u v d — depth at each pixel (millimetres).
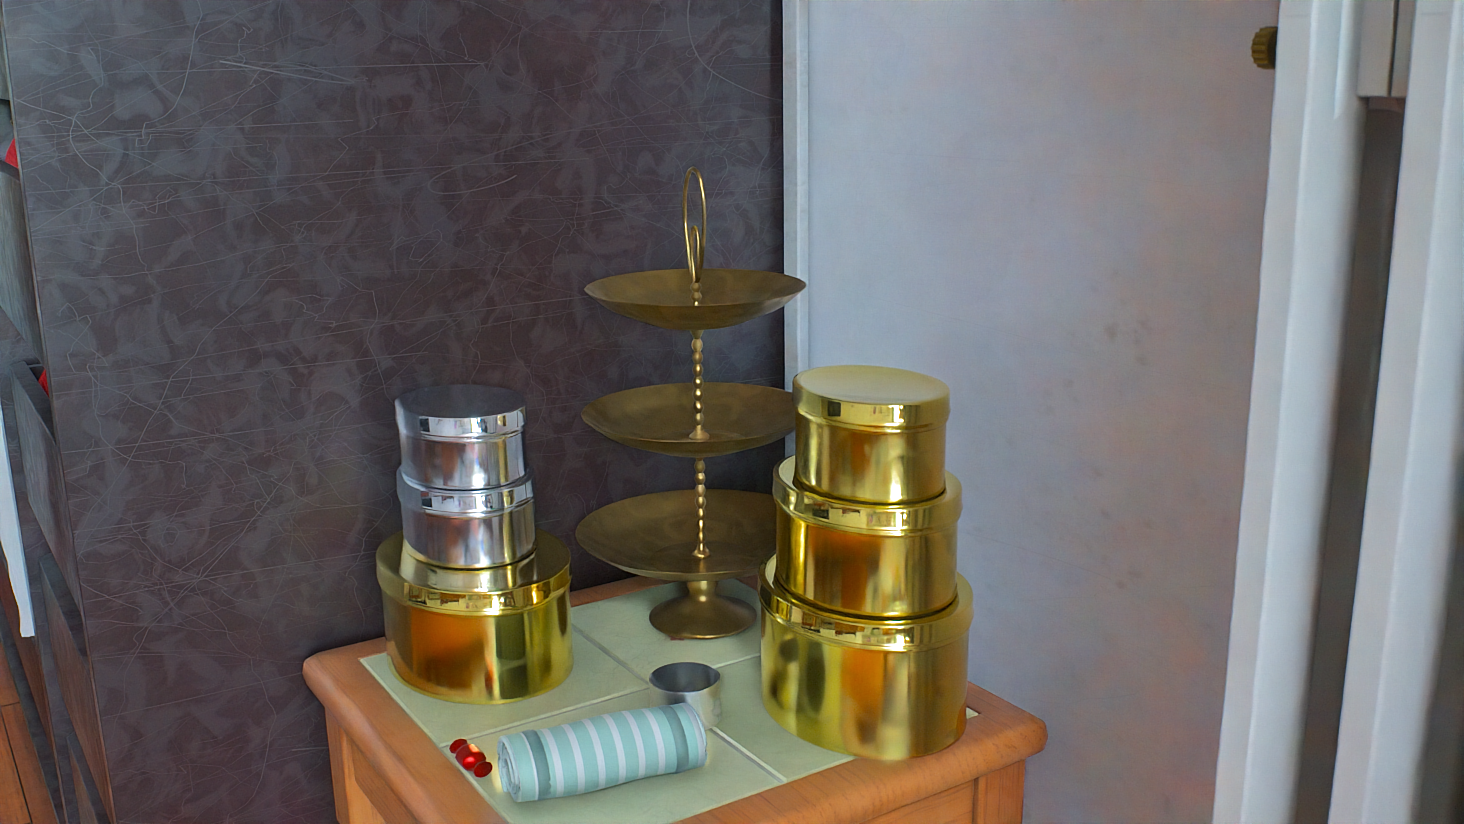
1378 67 507
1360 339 567
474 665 899
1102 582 920
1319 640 606
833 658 823
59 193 855
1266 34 596
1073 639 951
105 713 938
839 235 1106
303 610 1001
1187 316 827
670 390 1071
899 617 817
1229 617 834
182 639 957
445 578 910
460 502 913
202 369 927
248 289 932
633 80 1058
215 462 944
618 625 1030
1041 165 909
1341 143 520
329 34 926
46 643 1364
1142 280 853
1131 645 906
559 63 1022
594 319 1082
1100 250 878
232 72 897
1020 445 967
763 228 1151
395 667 942
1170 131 817
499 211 1020
